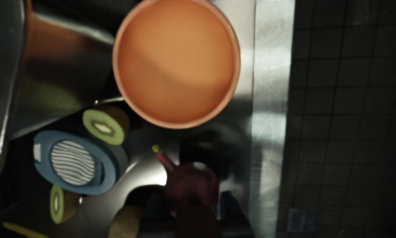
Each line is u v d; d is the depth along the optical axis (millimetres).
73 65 161
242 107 229
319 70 1015
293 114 1098
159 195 204
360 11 916
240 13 203
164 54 213
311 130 1105
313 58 1005
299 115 1094
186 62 213
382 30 922
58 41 133
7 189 324
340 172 1144
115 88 248
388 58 949
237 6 201
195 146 252
